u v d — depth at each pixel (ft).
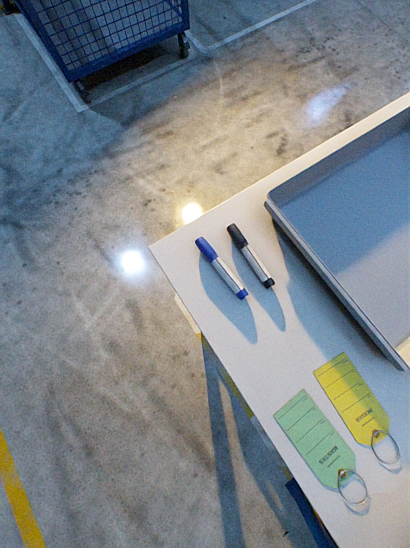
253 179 4.912
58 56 4.461
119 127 5.262
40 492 3.489
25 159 5.034
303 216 1.407
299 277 1.322
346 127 5.271
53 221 4.652
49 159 5.035
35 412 3.767
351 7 6.329
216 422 3.734
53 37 5.066
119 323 4.135
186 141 5.164
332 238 1.370
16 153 5.074
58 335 4.080
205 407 3.789
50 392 3.844
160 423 3.729
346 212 1.415
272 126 5.275
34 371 3.927
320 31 6.083
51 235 4.573
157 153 5.080
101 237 4.563
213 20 6.186
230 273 1.258
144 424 3.725
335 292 1.169
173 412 3.770
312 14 6.253
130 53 5.084
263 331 1.244
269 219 1.416
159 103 5.445
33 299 4.244
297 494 3.264
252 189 1.470
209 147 5.123
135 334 4.086
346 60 5.813
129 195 4.808
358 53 5.877
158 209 4.725
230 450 3.633
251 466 3.579
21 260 4.438
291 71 5.714
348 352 1.217
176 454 3.619
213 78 5.651
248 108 5.410
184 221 4.656
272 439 1.114
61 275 4.362
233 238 1.321
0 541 3.338
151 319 4.154
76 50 4.965
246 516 3.417
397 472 1.080
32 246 4.512
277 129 5.253
